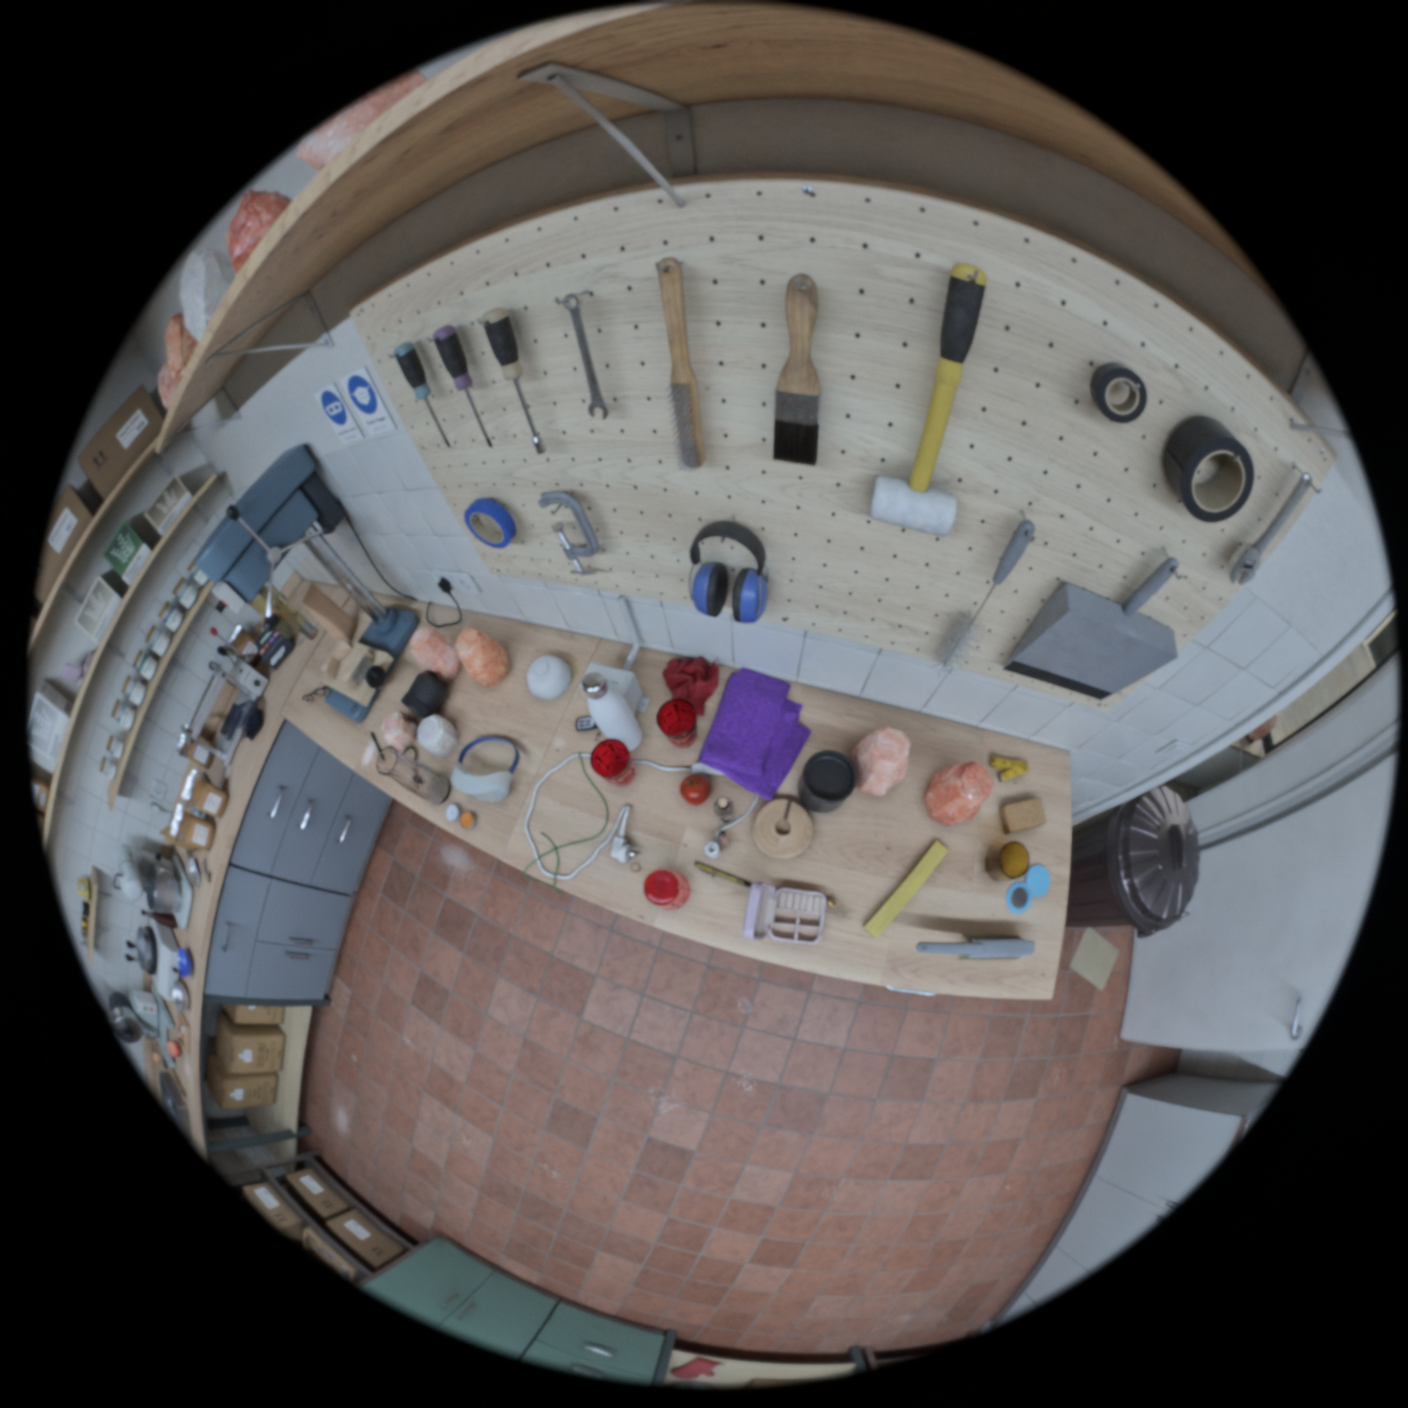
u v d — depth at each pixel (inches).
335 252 7.91
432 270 11.71
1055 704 28.55
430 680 37.67
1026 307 8.71
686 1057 49.77
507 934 59.94
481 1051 49.28
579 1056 49.87
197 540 32.54
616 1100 46.09
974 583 21.64
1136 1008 37.58
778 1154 40.09
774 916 29.16
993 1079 41.24
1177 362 6.38
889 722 36.21
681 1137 42.60
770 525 23.50
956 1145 35.98
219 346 7.13
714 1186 37.37
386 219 7.76
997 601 21.98
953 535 19.57
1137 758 29.43
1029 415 12.46
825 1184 36.01
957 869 29.50
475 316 14.55
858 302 11.47
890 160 6.04
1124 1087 31.29
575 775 35.91
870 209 7.88
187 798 28.81
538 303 13.92
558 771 36.18
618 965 57.45
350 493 31.50
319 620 41.78
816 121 5.29
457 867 65.68
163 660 27.82
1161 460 10.19
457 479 26.30
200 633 37.42
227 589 21.63
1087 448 12.13
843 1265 24.79
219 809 33.75
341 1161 29.00
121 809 20.21
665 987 55.54
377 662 40.63
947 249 8.20
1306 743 18.42
